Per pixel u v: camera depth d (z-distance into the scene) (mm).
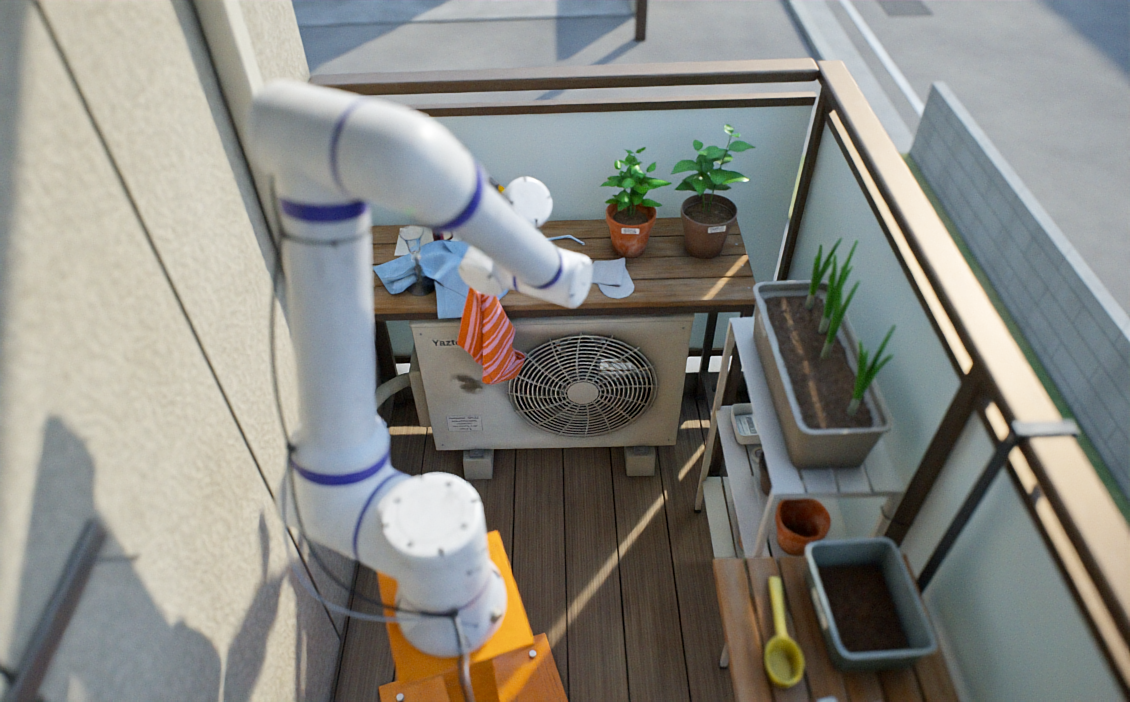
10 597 865
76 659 979
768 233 2280
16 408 881
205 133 1374
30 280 910
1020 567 1164
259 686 1559
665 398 2284
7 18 881
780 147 2081
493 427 2377
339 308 1072
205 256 1363
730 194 2185
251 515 1538
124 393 1100
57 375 954
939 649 1303
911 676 1274
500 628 1368
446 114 2002
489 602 1330
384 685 2027
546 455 2552
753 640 1325
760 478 1845
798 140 2066
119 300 1093
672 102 1980
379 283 2027
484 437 2411
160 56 1223
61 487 957
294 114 945
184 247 1287
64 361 969
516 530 2356
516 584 2231
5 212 871
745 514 1817
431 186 927
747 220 2247
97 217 1045
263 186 1584
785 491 1486
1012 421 1123
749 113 2012
